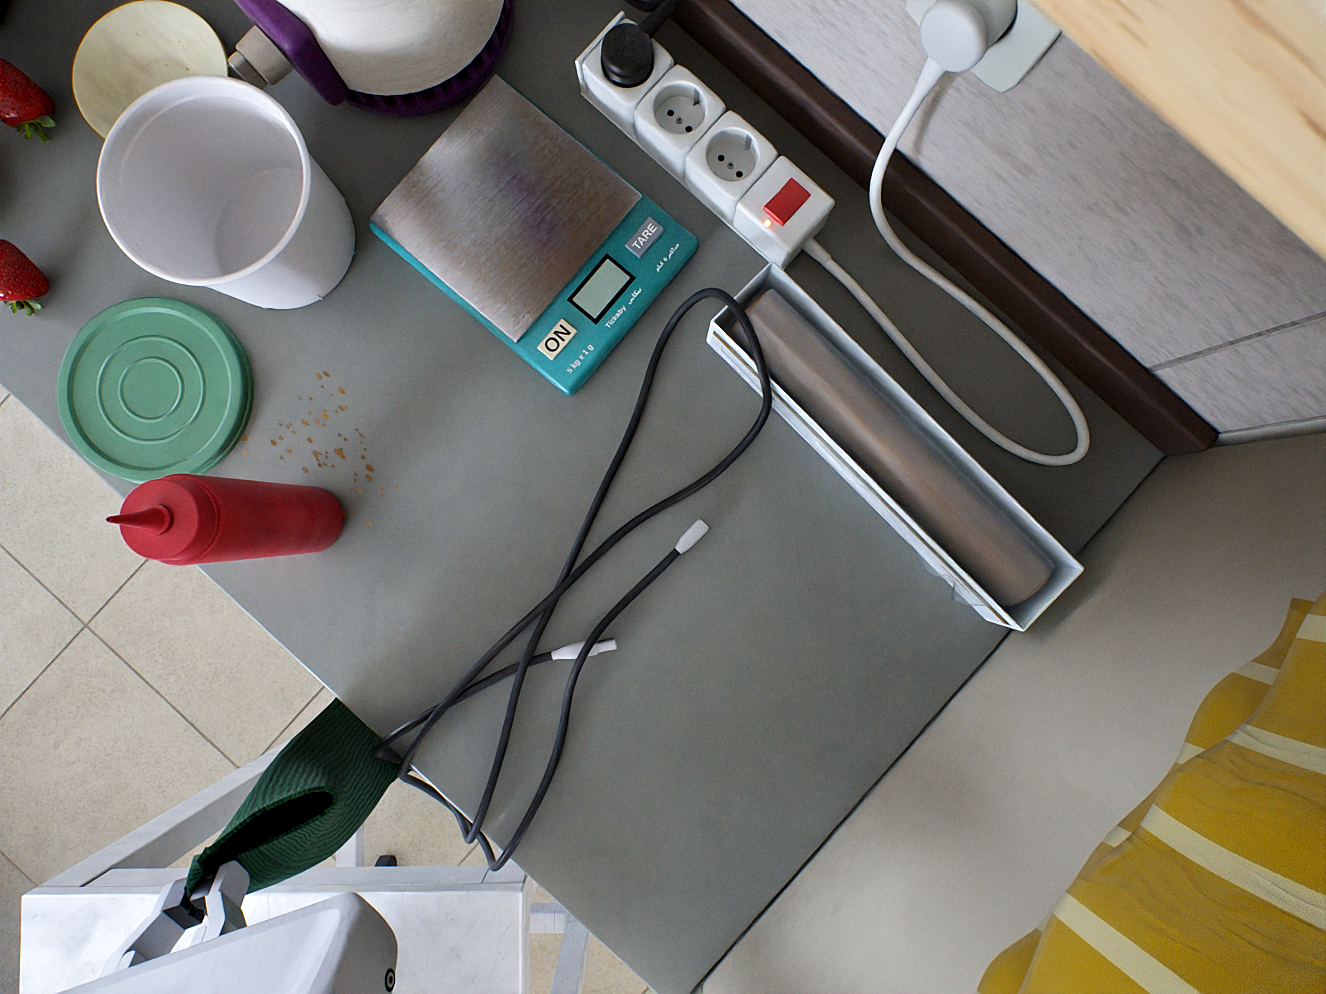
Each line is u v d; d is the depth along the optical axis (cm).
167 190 51.5
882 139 52.4
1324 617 26.4
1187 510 48.7
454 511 55.9
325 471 56.0
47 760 144.2
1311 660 26.0
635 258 54.4
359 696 55.4
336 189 54.3
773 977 47.9
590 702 55.3
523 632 55.5
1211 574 42.0
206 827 82.7
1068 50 36.6
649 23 51.2
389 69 50.2
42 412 56.2
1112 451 56.0
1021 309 54.0
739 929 54.7
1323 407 43.1
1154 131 36.7
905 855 46.0
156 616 145.2
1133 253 44.2
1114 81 36.2
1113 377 52.5
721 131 52.8
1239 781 24.6
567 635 55.5
